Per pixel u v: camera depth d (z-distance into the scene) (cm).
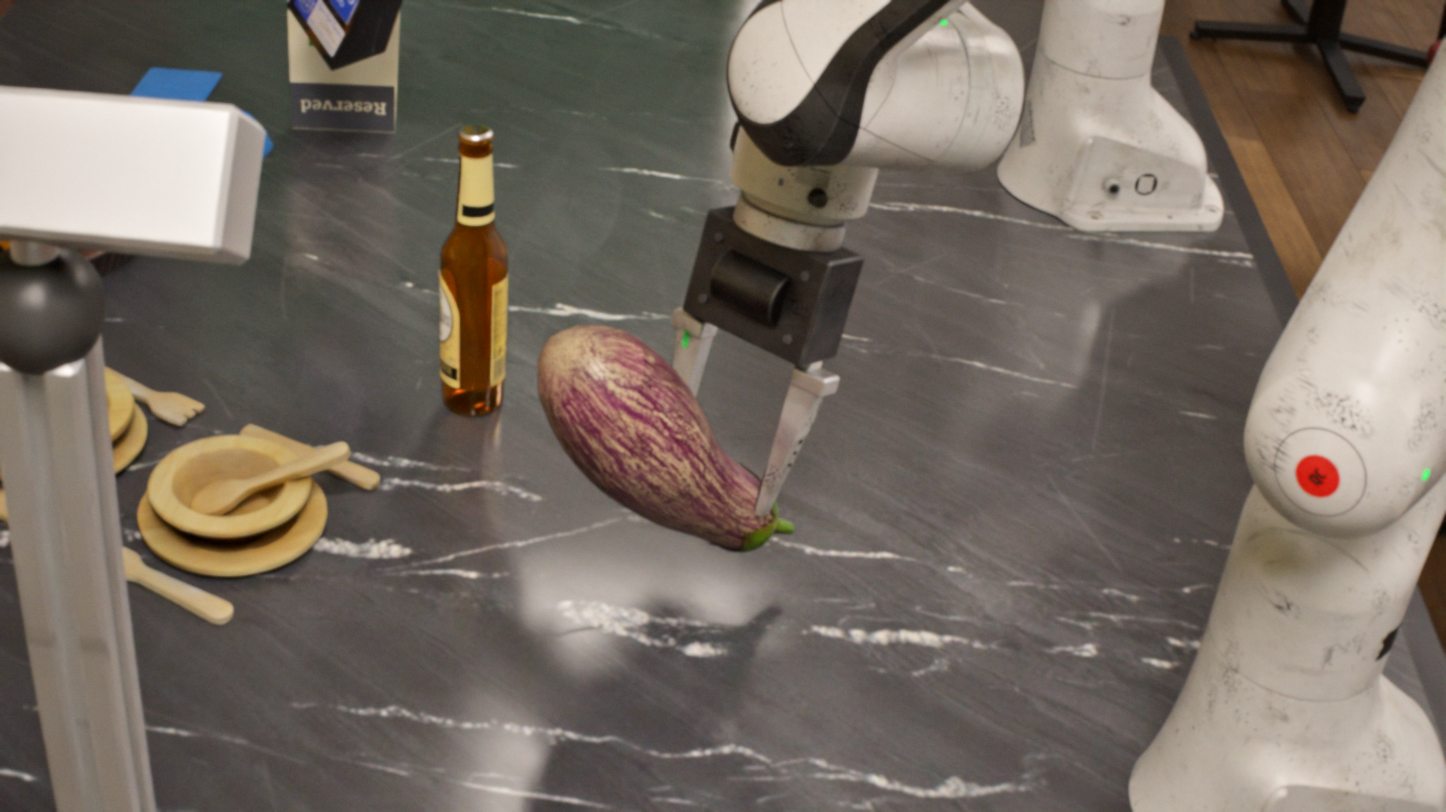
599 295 164.2
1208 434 155.5
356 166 179.4
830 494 144.0
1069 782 120.8
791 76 102.7
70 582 41.2
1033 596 136.2
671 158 186.3
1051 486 147.5
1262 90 394.9
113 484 41.8
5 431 38.9
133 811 45.3
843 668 128.2
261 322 156.0
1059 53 178.6
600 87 198.1
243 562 129.0
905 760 121.4
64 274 37.5
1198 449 153.5
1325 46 407.0
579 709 122.5
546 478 142.4
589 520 138.8
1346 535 94.5
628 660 126.8
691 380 128.0
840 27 101.1
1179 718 115.6
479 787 115.9
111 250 37.3
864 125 104.3
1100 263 177.4
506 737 119.7
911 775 120.3
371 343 154.9
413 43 203.4
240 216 36.7
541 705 122.5
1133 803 119.1
